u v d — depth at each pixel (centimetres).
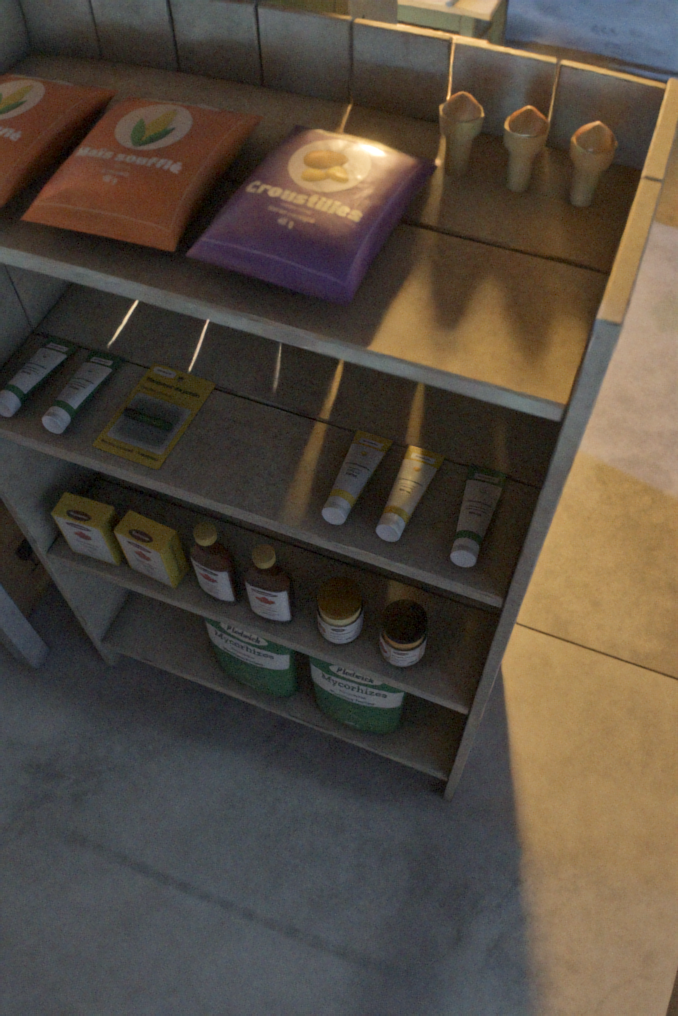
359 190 74.2
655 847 163.0
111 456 108.4
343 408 112.3
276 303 74.6
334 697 152.0
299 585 138.7
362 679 145.2
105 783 171.5
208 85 94.0
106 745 175.7
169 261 77.8
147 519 131.8
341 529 101.9
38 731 177.5
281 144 79.3
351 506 101.6
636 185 83.1
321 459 107.7
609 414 221.6
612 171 84.4
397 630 122.5
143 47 95.0
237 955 153.9
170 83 94.5
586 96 80.7
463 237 79.5
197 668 169.7
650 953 152.4
